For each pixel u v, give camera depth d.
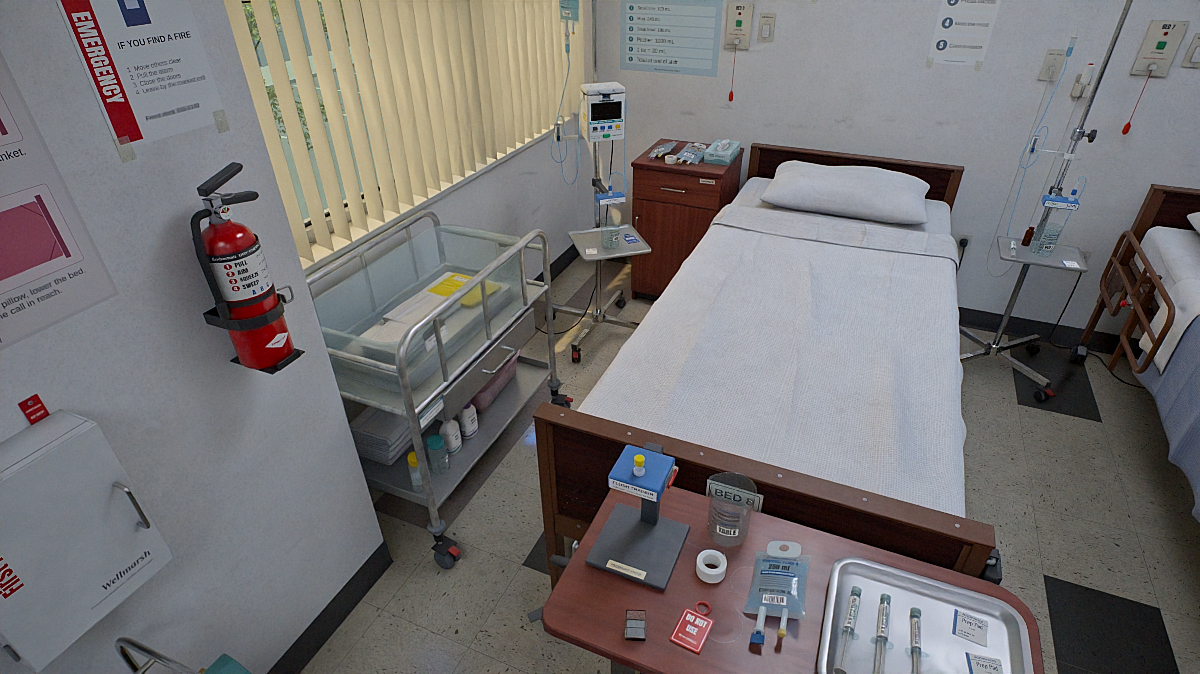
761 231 2.542
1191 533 2.159
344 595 1.907
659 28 3.093
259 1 1.636
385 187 2.214
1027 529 2.179
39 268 1.020
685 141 3.303
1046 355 3.024
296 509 1.656
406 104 2.191
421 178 2.324
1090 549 2.109
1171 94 2.472
